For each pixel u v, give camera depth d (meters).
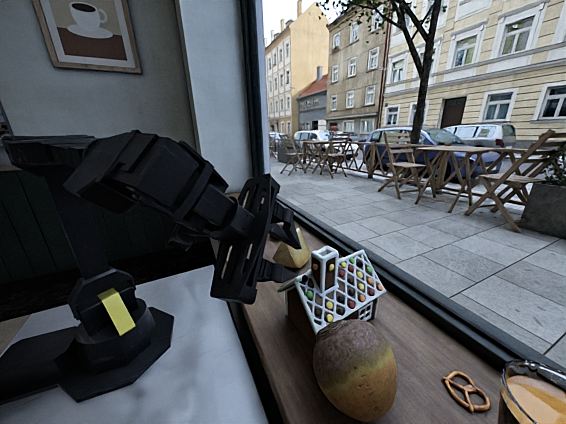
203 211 0.196
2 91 1.185
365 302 0.416
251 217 0.243
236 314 0.967
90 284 0.418
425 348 0.402
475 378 0.352
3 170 1.258
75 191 0.178
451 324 0.423
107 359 0.429
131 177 0.158
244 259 0.225
